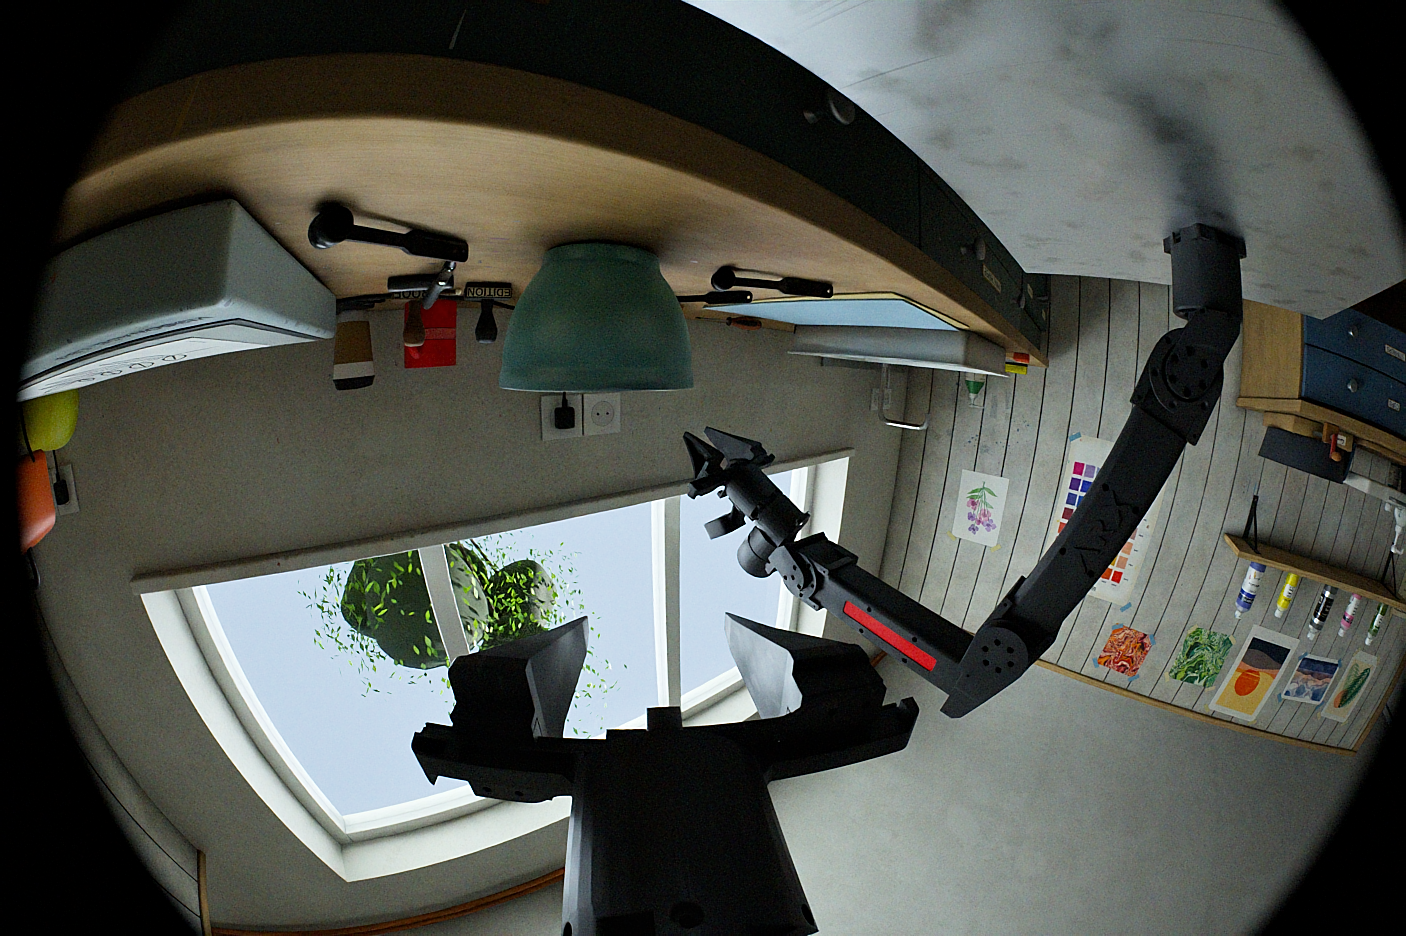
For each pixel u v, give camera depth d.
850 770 1.519
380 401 0.523
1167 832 0.607
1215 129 0.054
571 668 0.152
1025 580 0.296
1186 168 0.091
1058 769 1.256
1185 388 0.162
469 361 0.618
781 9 0.093
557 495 0.783
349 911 0.356
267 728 0.434
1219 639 0.722
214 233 0.061
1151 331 0.932
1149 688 0.937
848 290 0.424
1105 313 1.057
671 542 1.190
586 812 0.072
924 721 1.774
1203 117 0.054
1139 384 0.194
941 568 1.690
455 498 0.643
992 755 1.464
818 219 0.223
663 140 0.147
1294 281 0.092
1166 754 1.023
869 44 0.106
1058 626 0.256
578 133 0.123
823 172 0.248
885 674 2.173
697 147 0.159
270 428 0.390
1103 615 1.136
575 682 0.155
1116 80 0.070
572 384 0.252
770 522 0.518
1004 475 1.448
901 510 1.822
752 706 1.496
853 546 1.678
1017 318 0.764
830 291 0.402
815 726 0.114
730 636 0.185
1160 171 0.107
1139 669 0.987
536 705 0.113
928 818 1.200
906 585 1.830
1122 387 1.053
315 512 0.463
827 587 0.454
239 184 0.063
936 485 1.681
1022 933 0.544
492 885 0.738
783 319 0.749
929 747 1.596
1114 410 1.087
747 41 0.179
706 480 0.526
